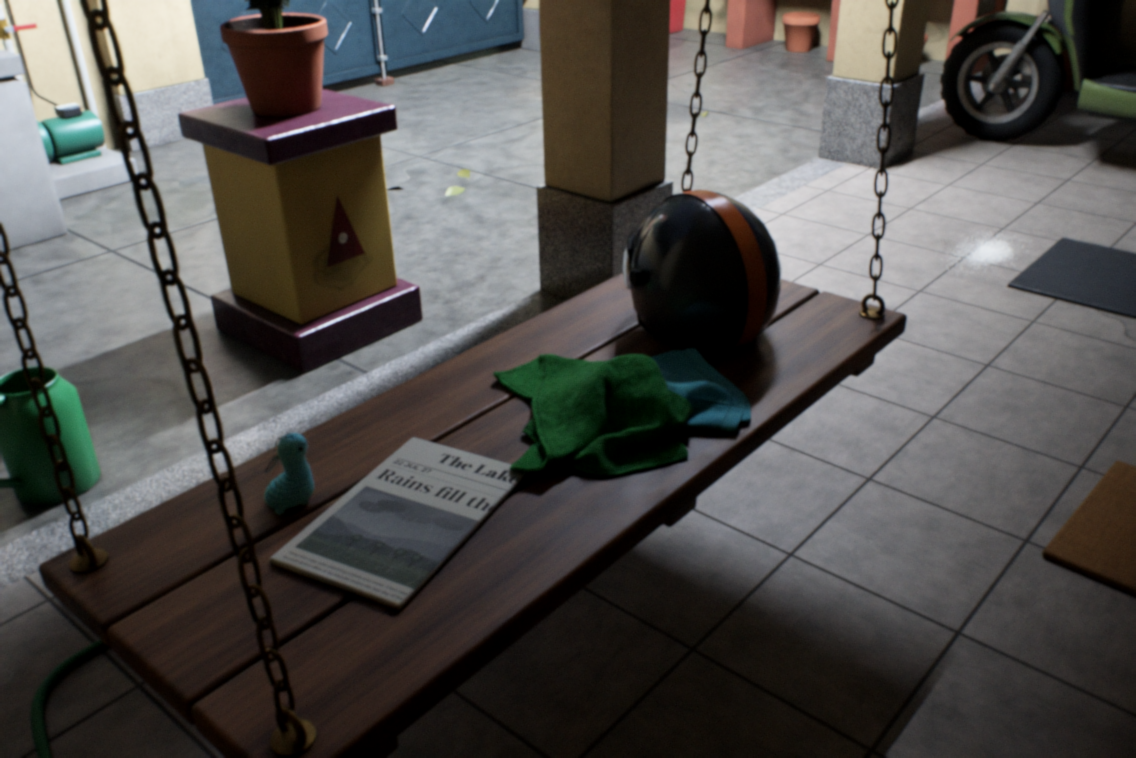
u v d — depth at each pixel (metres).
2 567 1.775
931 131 4.068
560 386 1.365
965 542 1.784
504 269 2.907
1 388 1.912
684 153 3.873
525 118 4.371
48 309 2.723
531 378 1.448
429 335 2.543
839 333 1.564
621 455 1.267
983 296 2.683
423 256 3.006
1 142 2.991
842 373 1.485
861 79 3.579
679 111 4.424
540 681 1.515
